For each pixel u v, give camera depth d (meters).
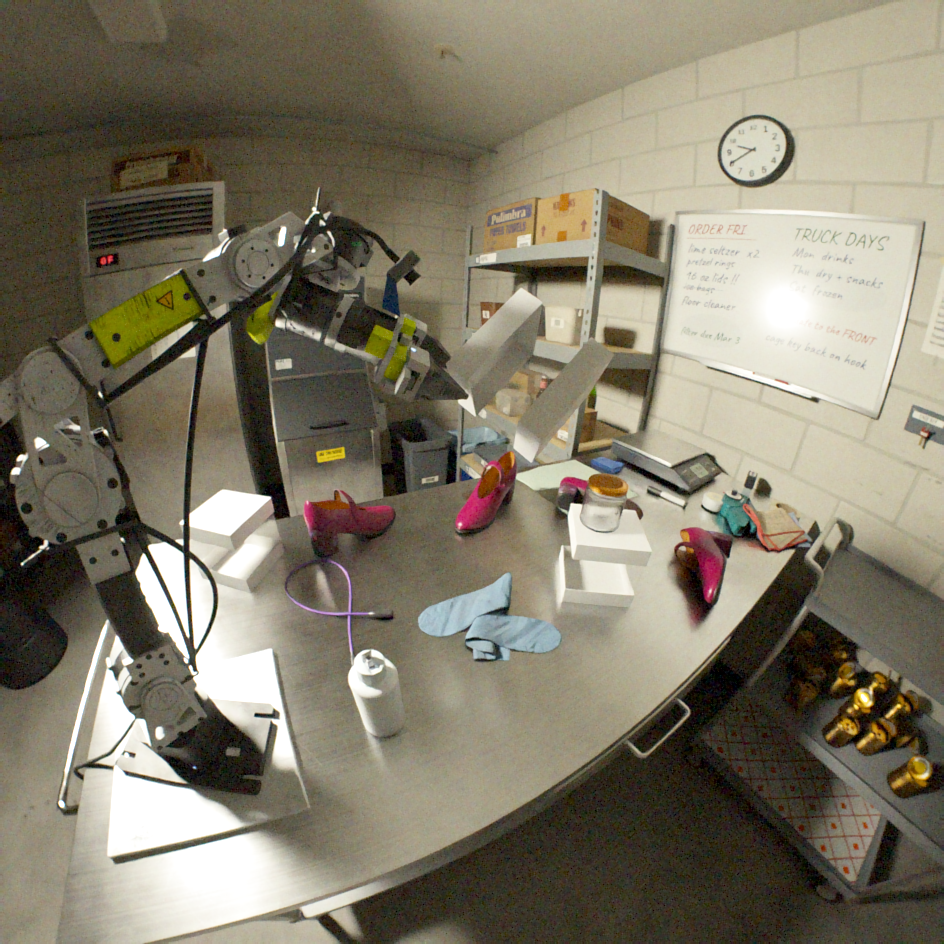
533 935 0.519
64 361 0.143
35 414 0.136
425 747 0.380
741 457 1.150
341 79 1.095
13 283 1.052
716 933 0.437
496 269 1.819
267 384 2.263
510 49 0.919
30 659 0.831
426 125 1.648
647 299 1.368
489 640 0.535
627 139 1.168
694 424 1.309
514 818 0.701
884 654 0.442
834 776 0.668
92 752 0.253
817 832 0.533
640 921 0.518
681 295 1.211
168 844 0.197
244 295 0.251
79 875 0.134
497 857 0.737
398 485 2.516
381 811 0.299
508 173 1.907
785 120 0.630
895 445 0.653
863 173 0.516
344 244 0.319
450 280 2.605
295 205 1.842
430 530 0.822
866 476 0.746
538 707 0.440
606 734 0.396
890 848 0.449
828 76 0.457
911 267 0.495
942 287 0.444
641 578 0.691
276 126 1.438
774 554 0.749
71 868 0.136
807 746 0.574
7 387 0.119
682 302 1.216
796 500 0.974
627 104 1.087
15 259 1.007
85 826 0.177
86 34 0.401
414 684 0.467
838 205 0.618
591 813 0.854
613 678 0.479
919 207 0.426
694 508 0.960
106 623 0.458
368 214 2.097
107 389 1.163
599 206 0.954
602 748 0.378
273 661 0.460
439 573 0.692
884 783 0.407
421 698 0.447
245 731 0.343
